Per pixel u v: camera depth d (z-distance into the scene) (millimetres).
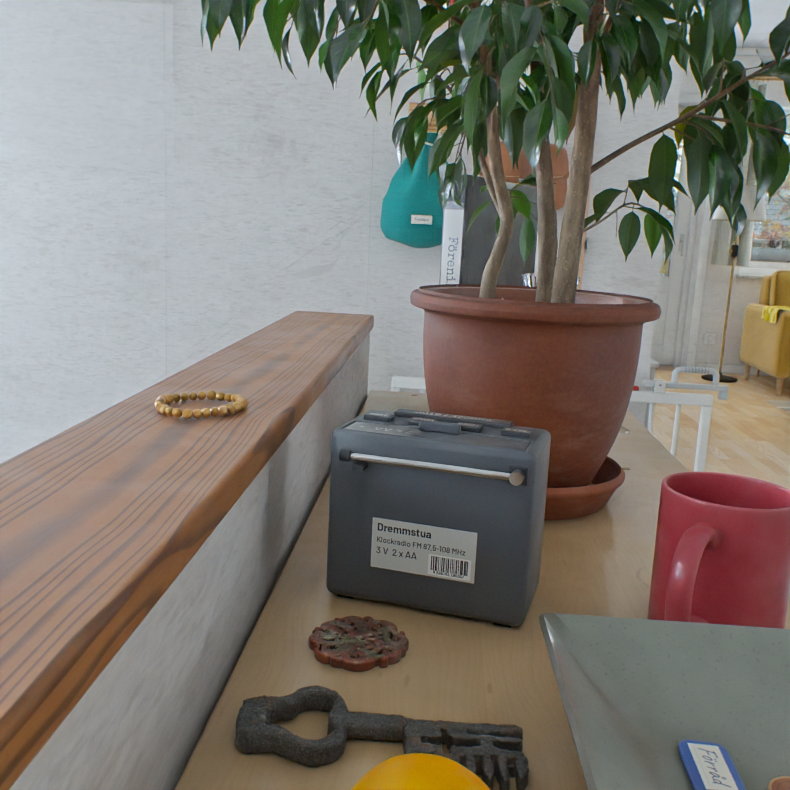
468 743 419
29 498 411
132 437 532
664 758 383
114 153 2229
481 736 421
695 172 787
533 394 732
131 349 2322
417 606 571
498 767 399
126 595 316
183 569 399
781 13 5673
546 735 442
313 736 430
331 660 497
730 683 432
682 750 385
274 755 414
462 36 601
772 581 518
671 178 799
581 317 704
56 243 2282
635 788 348
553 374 727
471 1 619
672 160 794
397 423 591
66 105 2215
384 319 2264
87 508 400
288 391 701
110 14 2168
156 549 355
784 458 4363
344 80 2161
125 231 2264
